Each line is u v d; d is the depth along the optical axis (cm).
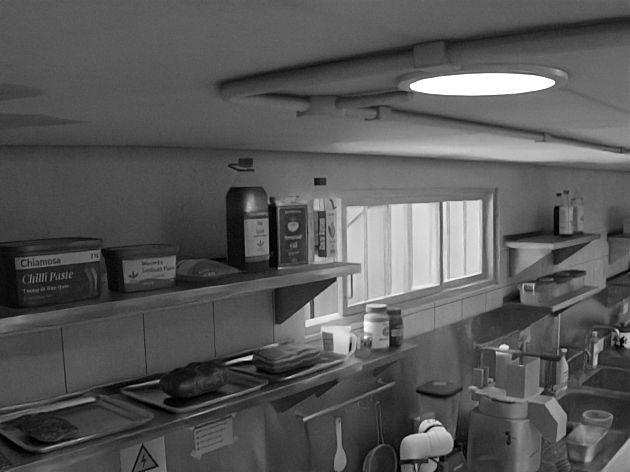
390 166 261.7
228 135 150.6
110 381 172.1
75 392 163.2
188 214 189.6
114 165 170.7
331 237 201.9
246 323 208.0
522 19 47.6
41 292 132.0
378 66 60.6
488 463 273.8
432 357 290.0
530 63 65.3
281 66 67.5
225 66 66.5
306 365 197.8
